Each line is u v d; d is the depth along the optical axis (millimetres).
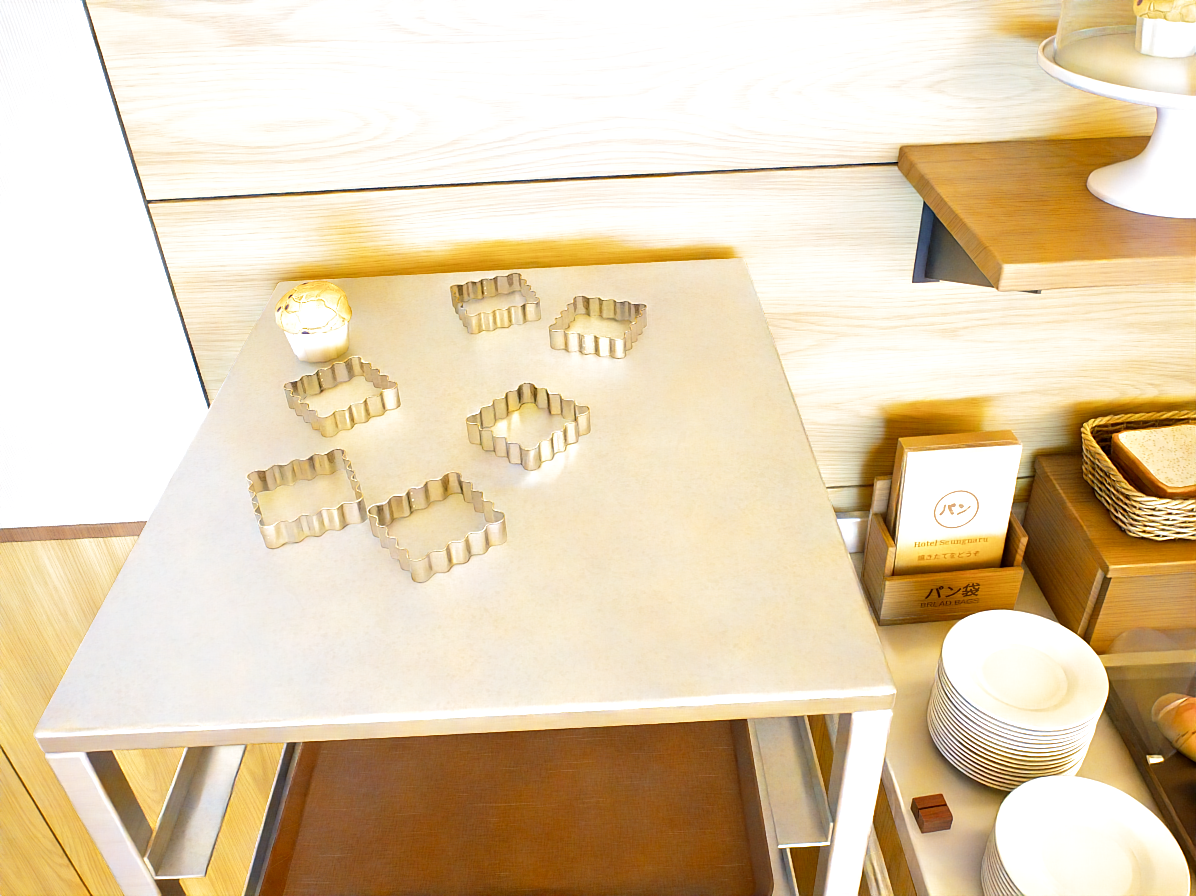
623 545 678
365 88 984
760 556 664
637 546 677
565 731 941
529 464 750
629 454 767
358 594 648
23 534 1286
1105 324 1166
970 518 1177
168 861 658
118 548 1308
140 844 635
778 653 592
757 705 568
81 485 1248
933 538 1188
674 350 898
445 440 792
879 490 1194
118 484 1249
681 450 768
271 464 774
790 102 1007
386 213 1059
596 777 897
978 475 1148
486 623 622
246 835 1673
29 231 1055
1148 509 1071
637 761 910
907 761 1056
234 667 599
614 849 837
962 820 995
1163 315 1162
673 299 982
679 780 891
